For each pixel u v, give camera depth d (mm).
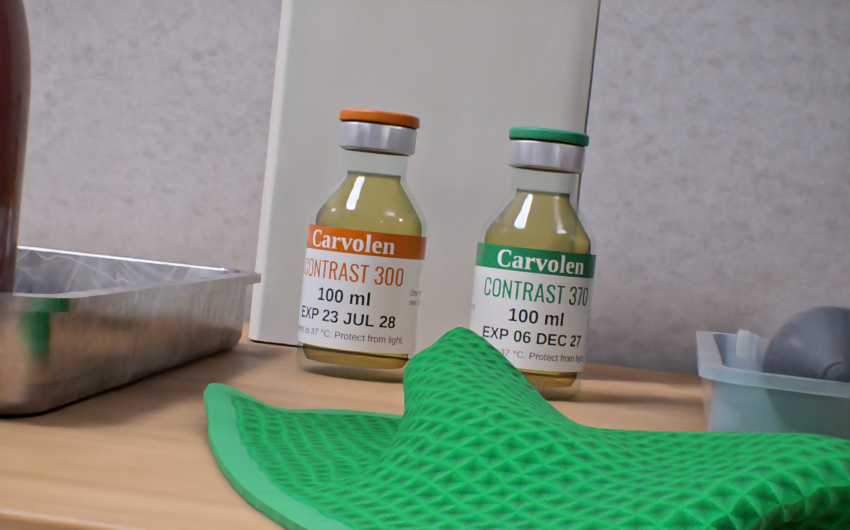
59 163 811
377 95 669
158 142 803
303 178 674
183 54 800
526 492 297
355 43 669
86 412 417
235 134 796
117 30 805
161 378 511
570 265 568
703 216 761
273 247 676
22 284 660
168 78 801
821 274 753
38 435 371
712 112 759
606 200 768
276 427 403
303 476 339
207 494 320
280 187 675
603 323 770
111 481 323
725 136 759
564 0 659
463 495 299
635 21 764
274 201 676
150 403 448
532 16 660
